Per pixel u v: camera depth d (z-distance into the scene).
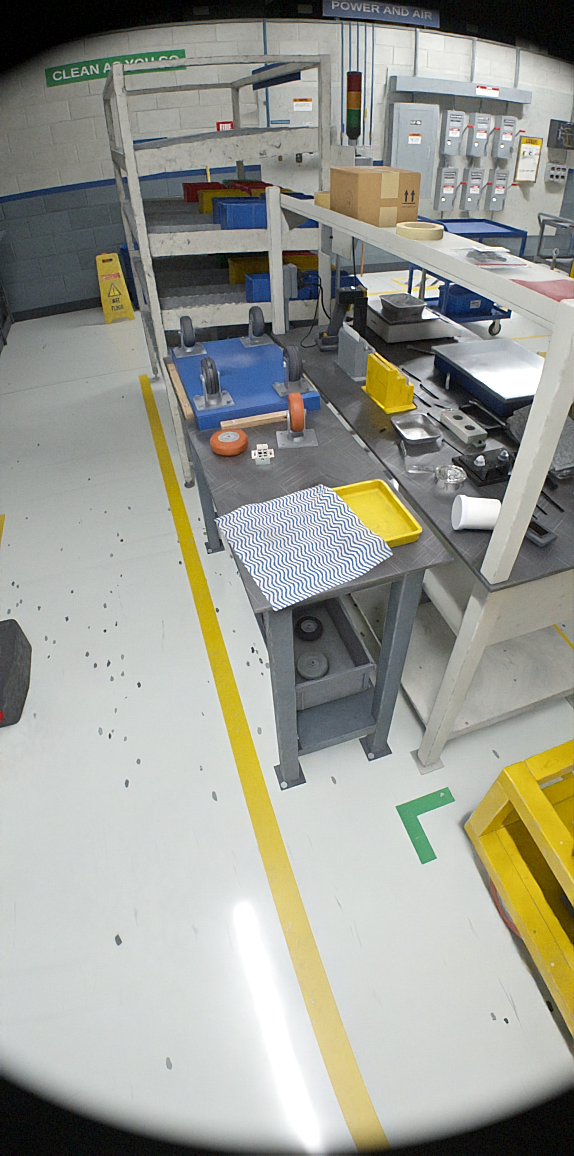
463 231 3.800
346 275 2.454
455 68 4.566
